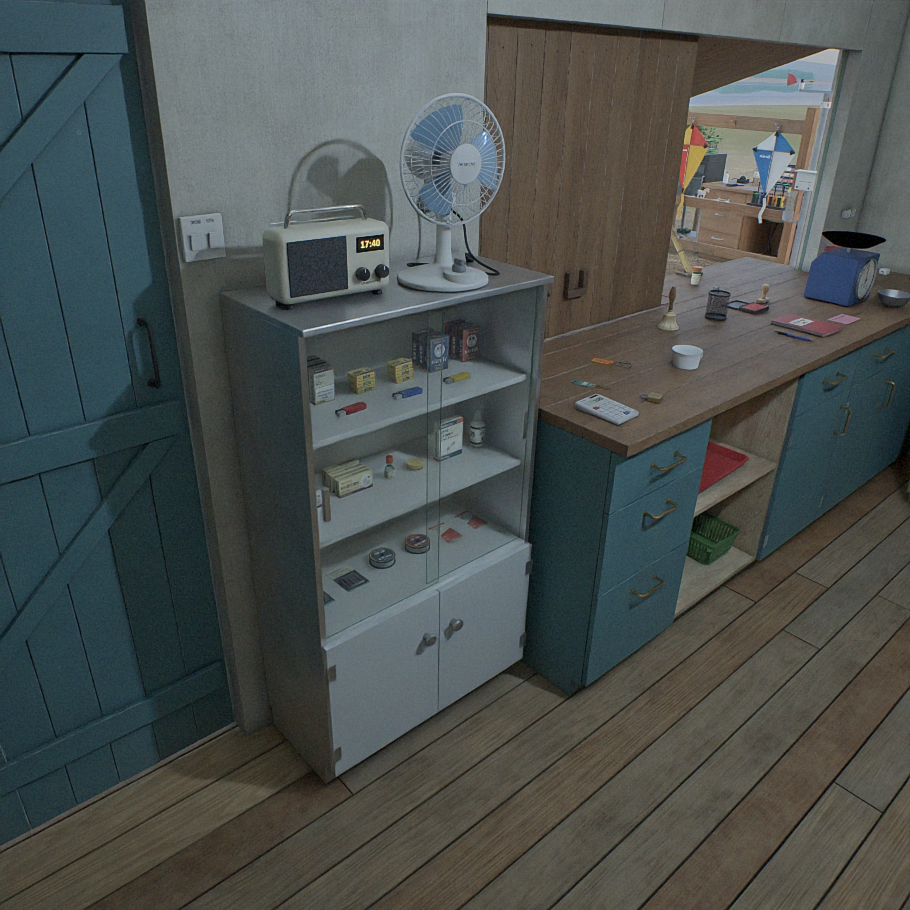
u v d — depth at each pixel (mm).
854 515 3505
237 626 2099
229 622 2079
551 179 2434
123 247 1600
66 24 1372
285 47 1616
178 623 2037
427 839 1983
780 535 3082
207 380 1775
